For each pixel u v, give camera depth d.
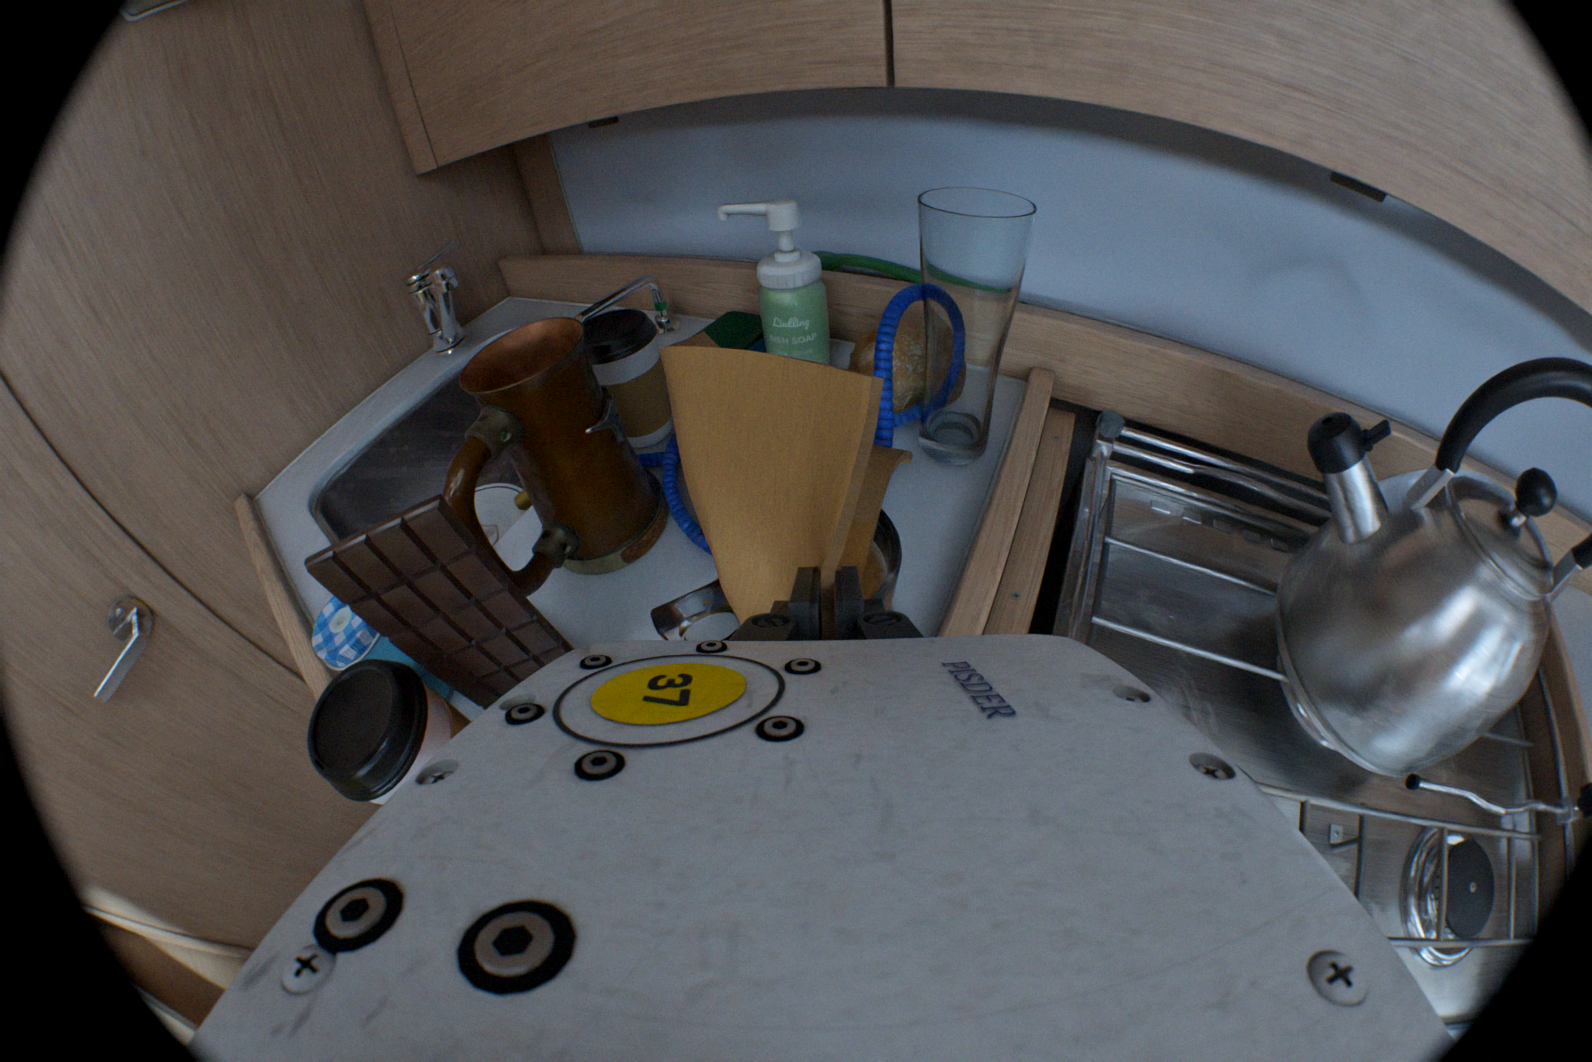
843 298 0.472
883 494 0.227
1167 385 0.371
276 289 0.393
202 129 0.226
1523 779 0.121
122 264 0.200
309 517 0.392
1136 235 0.383
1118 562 0.354
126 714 0.245
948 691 0.060
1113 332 0.372
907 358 0.385
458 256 0.620
